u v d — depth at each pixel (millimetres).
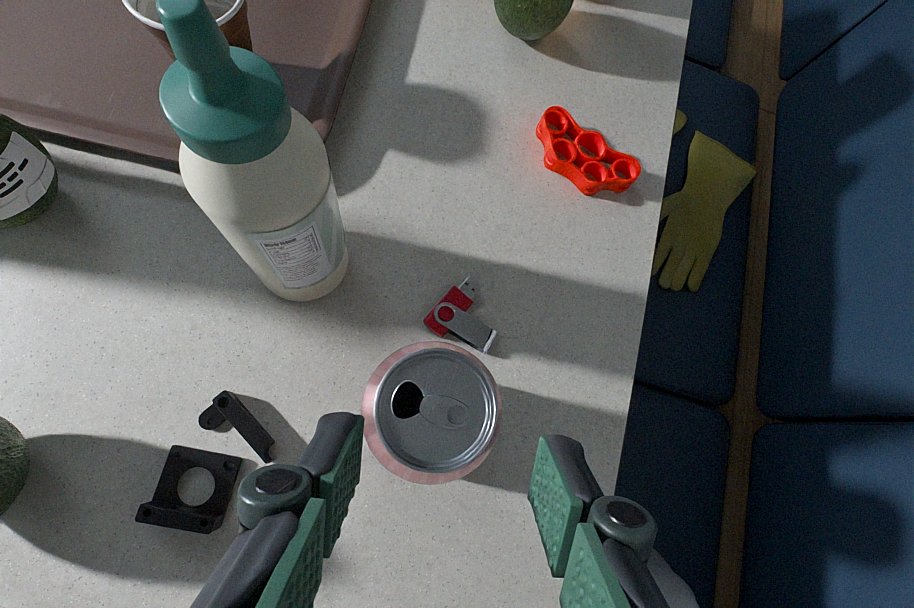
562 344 332
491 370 318
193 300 295
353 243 324
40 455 257
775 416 610
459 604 275
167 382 279
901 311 491
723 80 839
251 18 355
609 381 331
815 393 557
